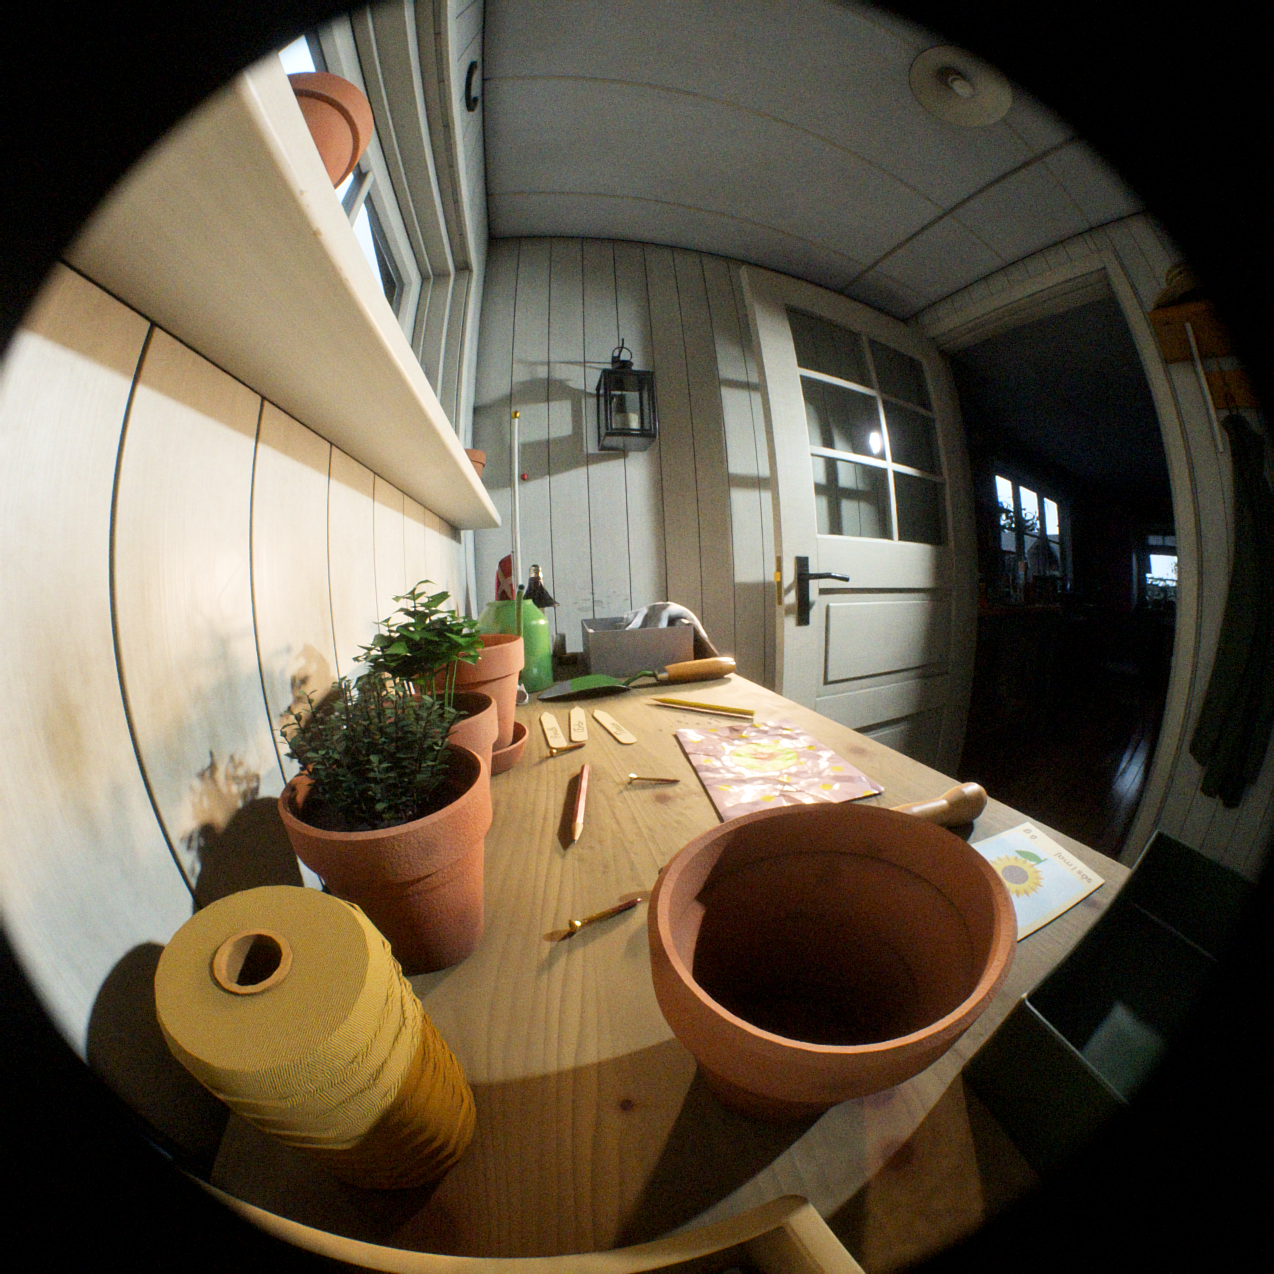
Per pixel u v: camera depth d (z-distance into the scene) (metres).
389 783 0.136
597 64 0.241
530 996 0.125
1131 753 1.207
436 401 0.239
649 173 0.608
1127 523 2.079
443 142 0.267
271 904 0.068
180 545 0.099
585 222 0.808
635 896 0.190
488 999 0.121
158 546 0.085
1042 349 0.917
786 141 0.429
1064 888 0.104
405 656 0.212
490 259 0.843
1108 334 0.524
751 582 1.124
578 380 0.959
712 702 0.520
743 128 0.414
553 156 0.528
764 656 1.166
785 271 1.000
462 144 0.297
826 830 0.114
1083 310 0.519
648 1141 0.062
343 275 0.083
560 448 0.978
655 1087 0.083
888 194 0.506
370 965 0.060
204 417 0.098
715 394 1.032
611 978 0.136
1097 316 0.487
